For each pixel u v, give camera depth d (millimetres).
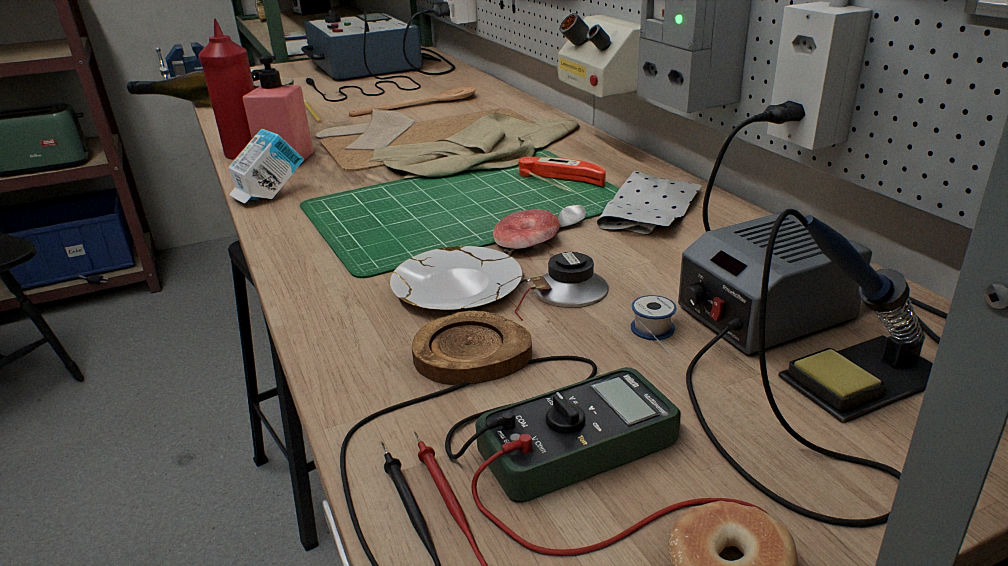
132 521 1788
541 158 1208
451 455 624
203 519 1783
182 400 2201
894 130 806
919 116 776
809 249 755
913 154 793
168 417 2132
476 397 704
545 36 1479
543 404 640
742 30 963
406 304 864
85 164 2536
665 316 766
